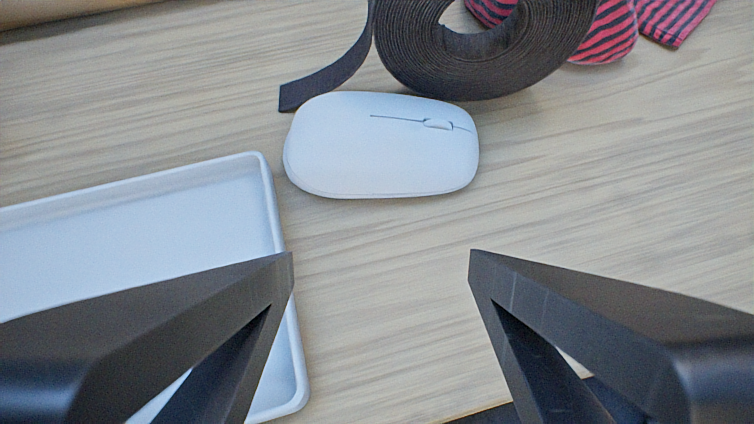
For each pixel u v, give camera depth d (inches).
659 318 2.40
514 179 9.74
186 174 9.34
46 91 10.98
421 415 7.67
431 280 8.74
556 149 10.07
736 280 8.67
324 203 9.52
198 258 8.87
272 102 10.76
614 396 30.47
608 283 3.17
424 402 7.76
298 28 11.87
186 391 3.40
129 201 9.43
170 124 10.49
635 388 2.23
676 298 2.76
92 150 10.19
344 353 8.14
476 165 9.38
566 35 9.13
